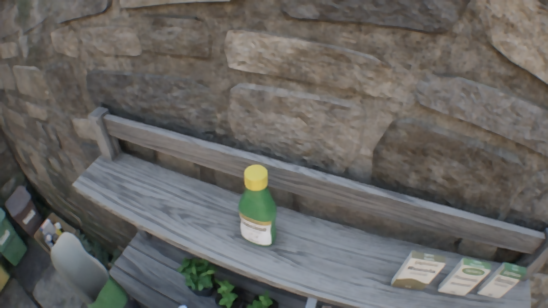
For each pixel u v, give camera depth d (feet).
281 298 3.058
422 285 1.694
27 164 5.600
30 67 2.779
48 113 3.196
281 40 1.551
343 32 1.421
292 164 1.952
